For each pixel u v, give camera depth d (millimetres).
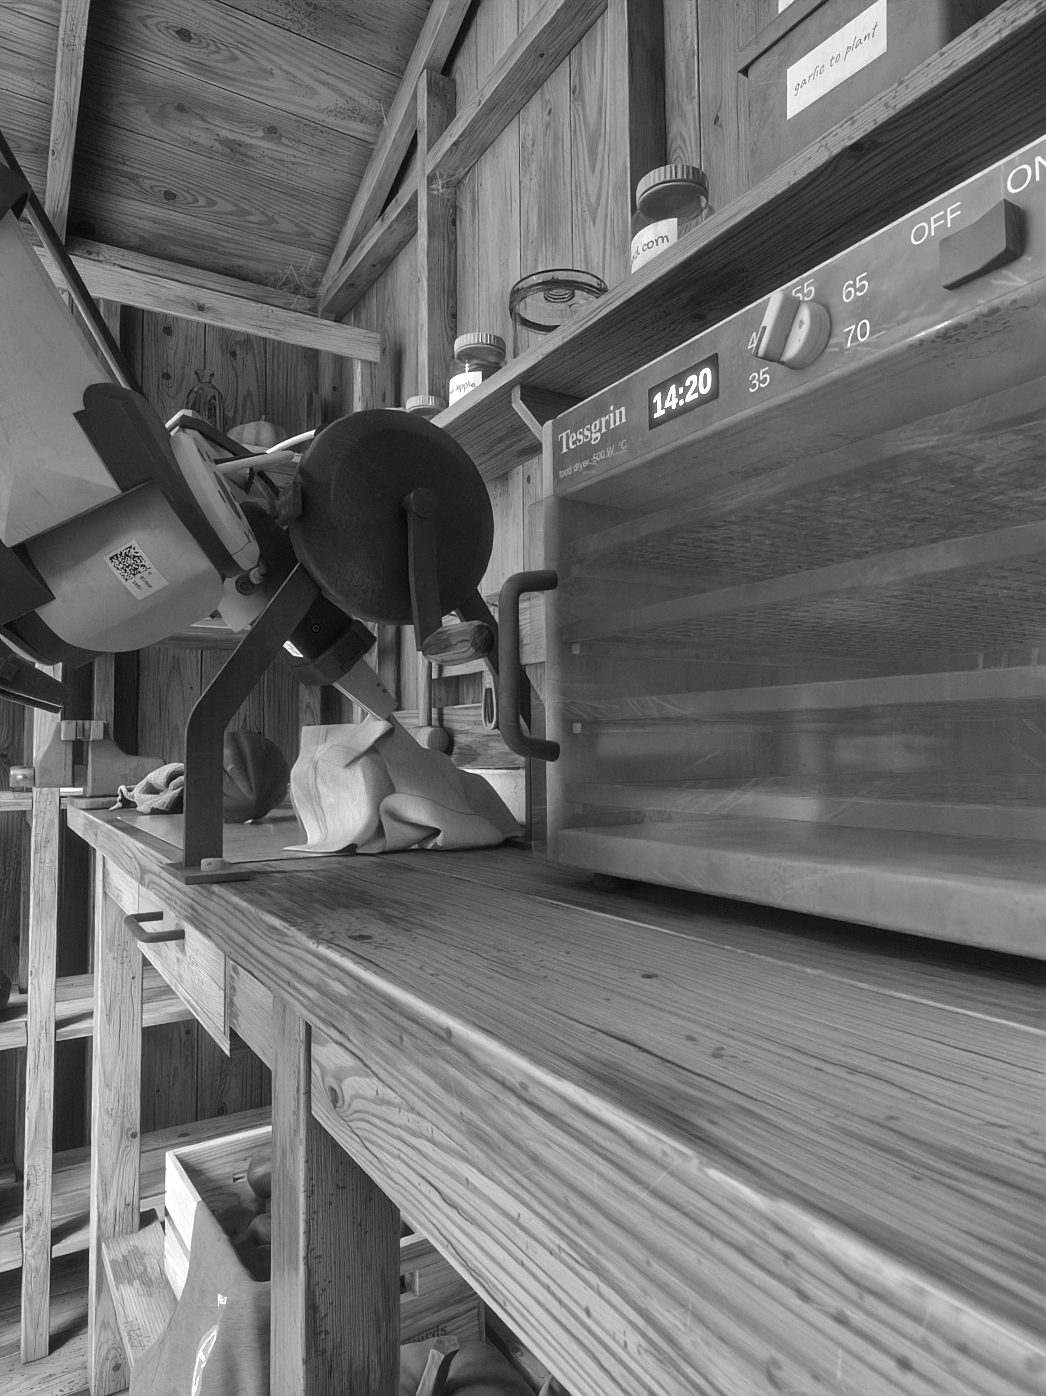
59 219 1771
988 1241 148
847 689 354
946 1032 254
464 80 1627
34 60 1568
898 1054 237
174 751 1965
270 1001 585
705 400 420
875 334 342
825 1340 151
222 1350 896
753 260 756
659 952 355
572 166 1319
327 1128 487
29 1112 1396
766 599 392
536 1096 229
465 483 664
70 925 1839
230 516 446
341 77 1700
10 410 377
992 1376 126
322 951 371
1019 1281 137
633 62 1114
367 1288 525
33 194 484
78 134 1698
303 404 2071
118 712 1909
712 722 592
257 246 1996
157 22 1553
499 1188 329
